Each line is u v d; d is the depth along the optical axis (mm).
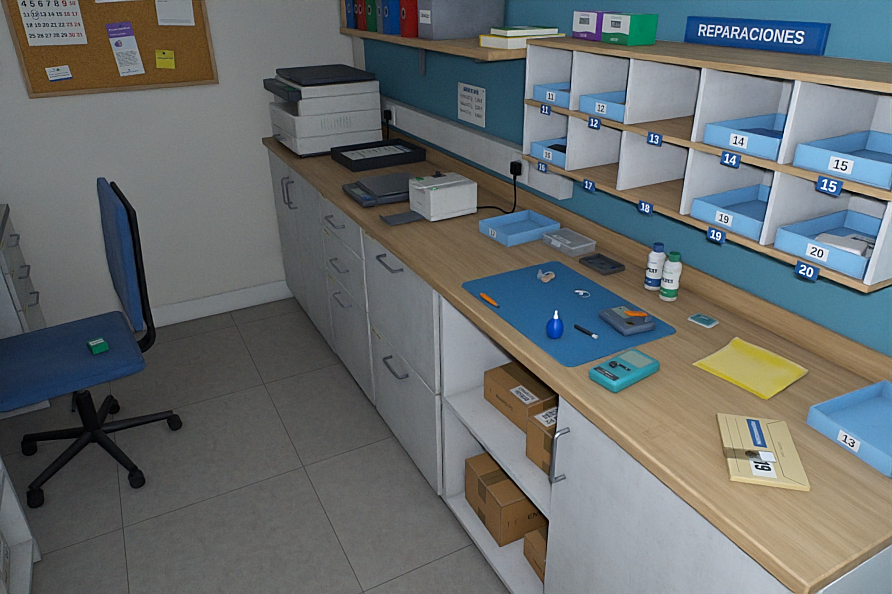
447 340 1761
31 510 2137
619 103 1446
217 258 3276
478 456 1952
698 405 1129
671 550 1050
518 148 2009
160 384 2796
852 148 1066
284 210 3095
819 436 1050
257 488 2216
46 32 2571
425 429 1986
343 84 2677
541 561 1705
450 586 1849
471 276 1628
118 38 2693
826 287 1237
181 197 3077
